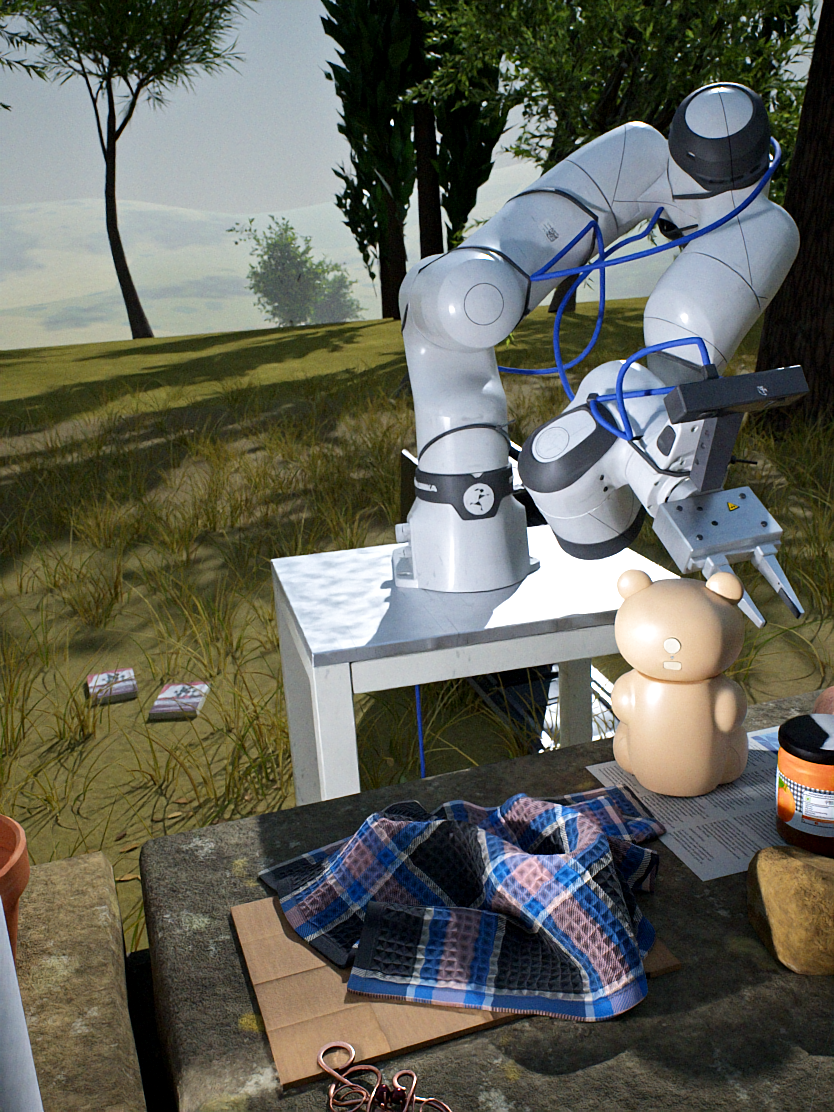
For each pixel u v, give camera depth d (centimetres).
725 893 67.6
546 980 59.5
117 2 2515.9
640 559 131.8
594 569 128.8
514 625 111.3
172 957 64.7
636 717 78.9
